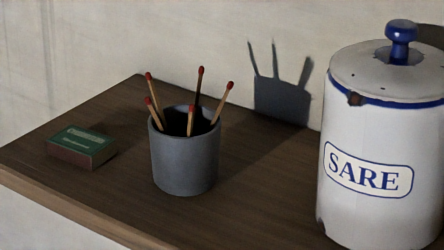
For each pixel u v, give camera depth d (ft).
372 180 1.757
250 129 2.437
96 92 2.985
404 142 1.708
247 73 2.527
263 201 2.073
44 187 2.140
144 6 2.708
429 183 1.761
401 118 1.687
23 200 3.516
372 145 1.732
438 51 1.860
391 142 1.713
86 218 2.058
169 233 1.944
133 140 2.377
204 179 2.084
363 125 1.729
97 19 2.865
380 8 2.182
